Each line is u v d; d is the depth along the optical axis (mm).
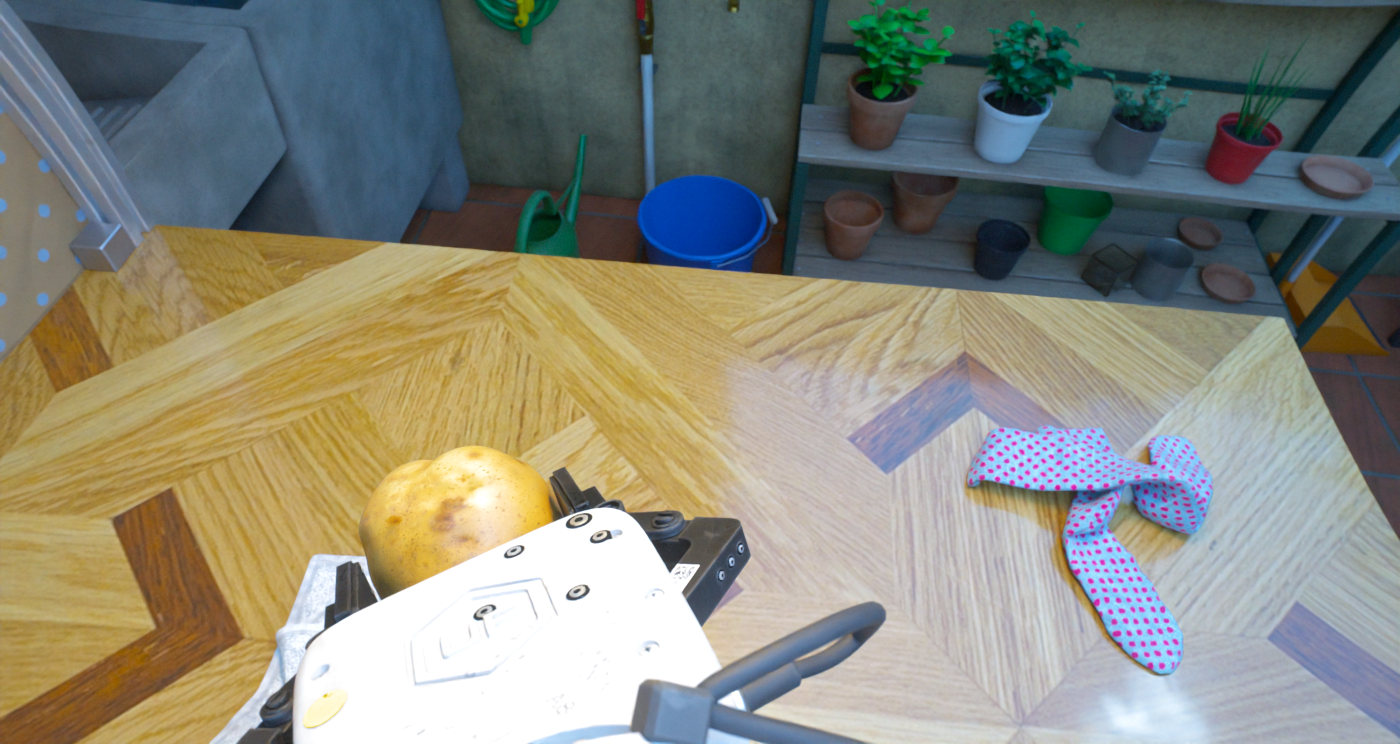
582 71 2138
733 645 668
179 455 766
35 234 854
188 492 742
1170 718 639
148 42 1277
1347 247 2251
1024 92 1640
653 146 2238
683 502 749
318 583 687
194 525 721
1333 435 818
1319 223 1945
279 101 1406
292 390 818
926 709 640
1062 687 653
